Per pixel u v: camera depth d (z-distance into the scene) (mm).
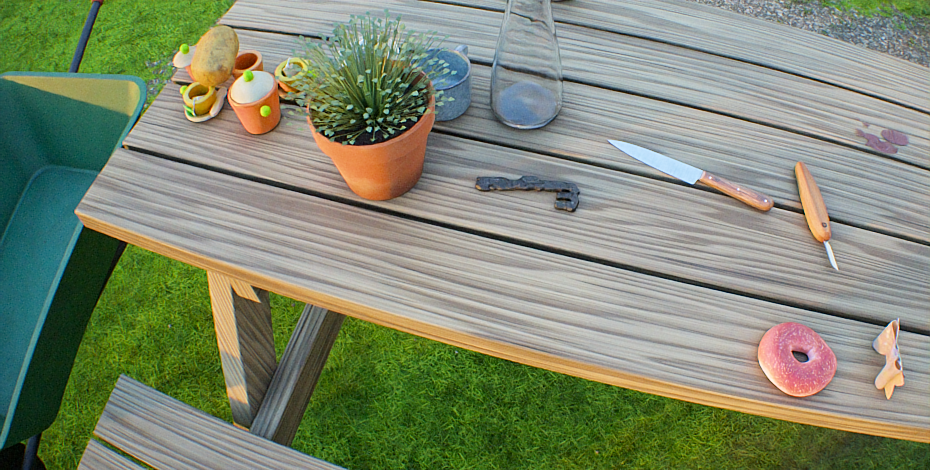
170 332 1524
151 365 1464
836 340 733
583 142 911
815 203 830
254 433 984
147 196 839
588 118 938
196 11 2341
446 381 1487
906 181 888
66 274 974
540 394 1472
